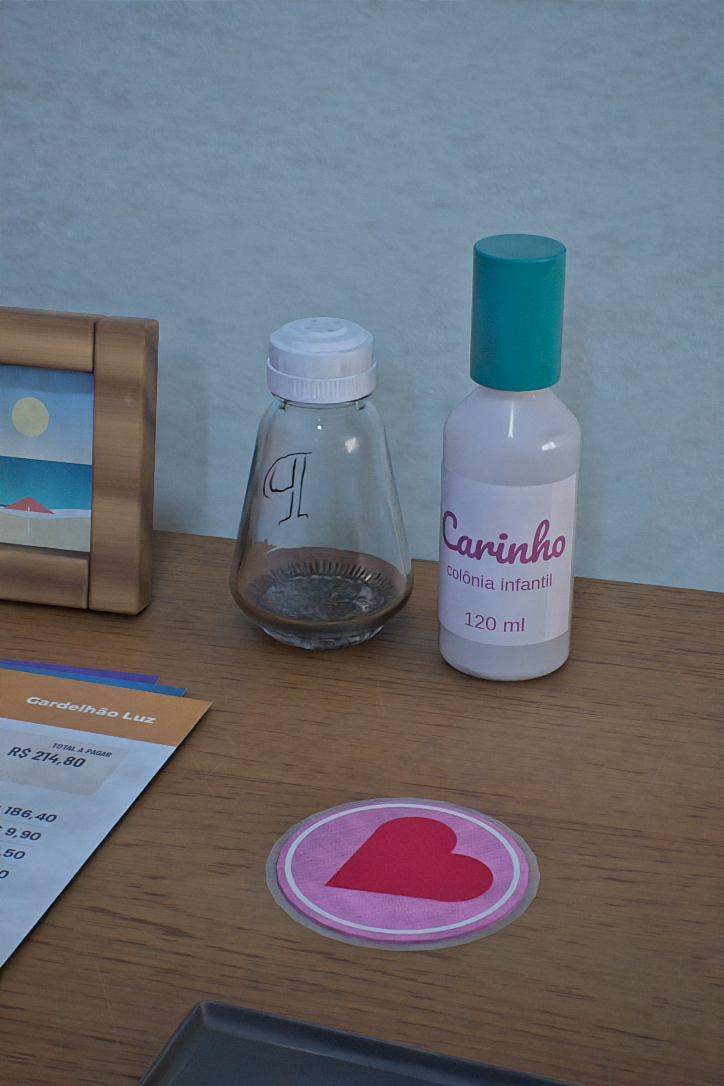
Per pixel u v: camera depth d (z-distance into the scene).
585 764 0.637
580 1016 0.525
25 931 0.551
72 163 0.765
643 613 0.731
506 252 0.637
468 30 0.712
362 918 0.560
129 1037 0.516
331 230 0.752
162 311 0.780
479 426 0.652
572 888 0.576
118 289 0.781
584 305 0.740
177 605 0.734
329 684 0.682
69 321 0.701
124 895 0.571
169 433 0.800
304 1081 0.496
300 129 0.740
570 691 0.679
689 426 0.749
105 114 0.755
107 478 0.710
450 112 0.724
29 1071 0.504
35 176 0.771
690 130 0.707
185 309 0.778
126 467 0.707
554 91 0.713
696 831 0.603
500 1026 0.521
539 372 0.647
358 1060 0.503
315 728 0.656
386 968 0.542
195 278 0.772
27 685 0.674
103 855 0.589
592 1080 0.502
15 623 0.720
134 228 0.770
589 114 0.713
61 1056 0.509
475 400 0.659
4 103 0.762
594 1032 0.519
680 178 0.714
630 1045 0.514
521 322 0.639
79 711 0.658
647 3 0.694
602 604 0.737
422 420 0.773
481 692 0.678
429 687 0.681
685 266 0.726
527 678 0.682
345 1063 0.503
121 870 0.583
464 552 0.667
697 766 0.636
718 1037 0.518
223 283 0.770
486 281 0.638
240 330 0.776
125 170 0.761
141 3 0.735
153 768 0.627
